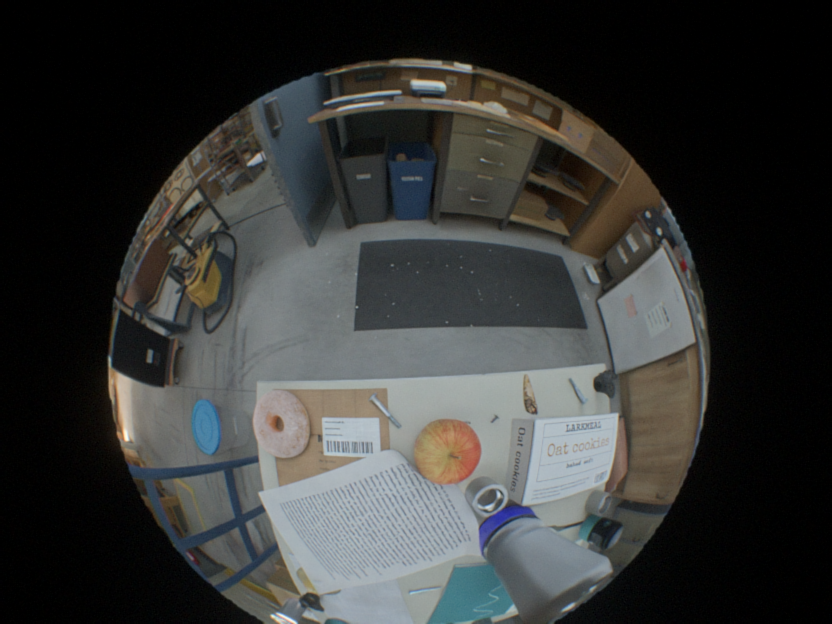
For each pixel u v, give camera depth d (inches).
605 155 12.11
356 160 29.52
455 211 44.66
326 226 50.41
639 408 29.57
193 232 58.25
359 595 7.38
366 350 41.93
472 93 17.97
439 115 24.95
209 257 34.93
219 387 39.46
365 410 10.61
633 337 31.70
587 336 43.43
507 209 41.79
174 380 36.45
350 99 14.56
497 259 47.69
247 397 39.20
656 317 22.52
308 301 44.52
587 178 28.76
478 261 47.30
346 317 43.55
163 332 41.31
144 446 29.91
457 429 8.24
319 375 40.68
